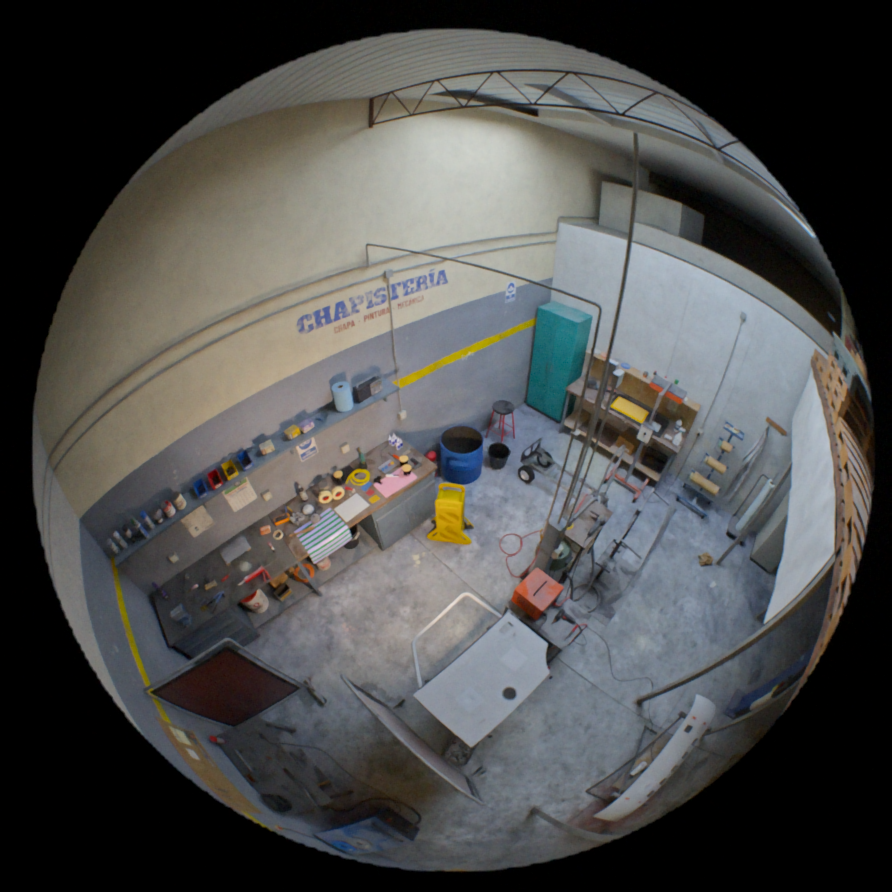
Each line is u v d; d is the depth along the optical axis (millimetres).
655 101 802
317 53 358
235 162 1515
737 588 3530
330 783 1995
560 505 4760
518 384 5909
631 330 4543
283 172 1869
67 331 1026
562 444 5619
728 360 3575
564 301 5134
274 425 3124
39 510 668
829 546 936
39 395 799
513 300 4685
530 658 2500
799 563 1320
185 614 2449
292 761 1759
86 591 1238
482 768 2336
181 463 2518
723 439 3901
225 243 1920
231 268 2079
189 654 2537
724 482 4362
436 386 4512
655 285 3893
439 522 4107
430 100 2104
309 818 1504
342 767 2323
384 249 2964
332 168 2122
